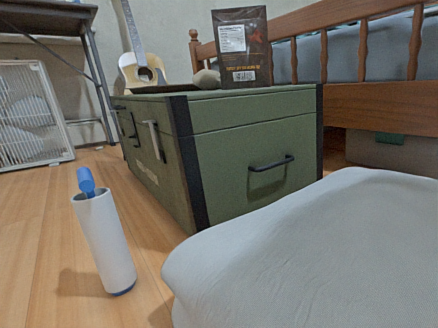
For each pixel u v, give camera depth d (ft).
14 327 1.313
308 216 1.198
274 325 0.782
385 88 2.202
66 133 4.398
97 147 5.588
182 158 1.515
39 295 1.515
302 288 0.863
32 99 4.126
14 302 1.475
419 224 1.004
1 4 3.111
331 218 1.142
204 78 2.252
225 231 1.215
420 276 0.821
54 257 1.864
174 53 6.471
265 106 1.844
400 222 1.021
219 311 0.894
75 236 2.123
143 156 2.494
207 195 1.682
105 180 3.440
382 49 2.314
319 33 3.046
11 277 1.683
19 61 3.822
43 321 1.338
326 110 2.770
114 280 1.416
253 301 0.856
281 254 1.027
